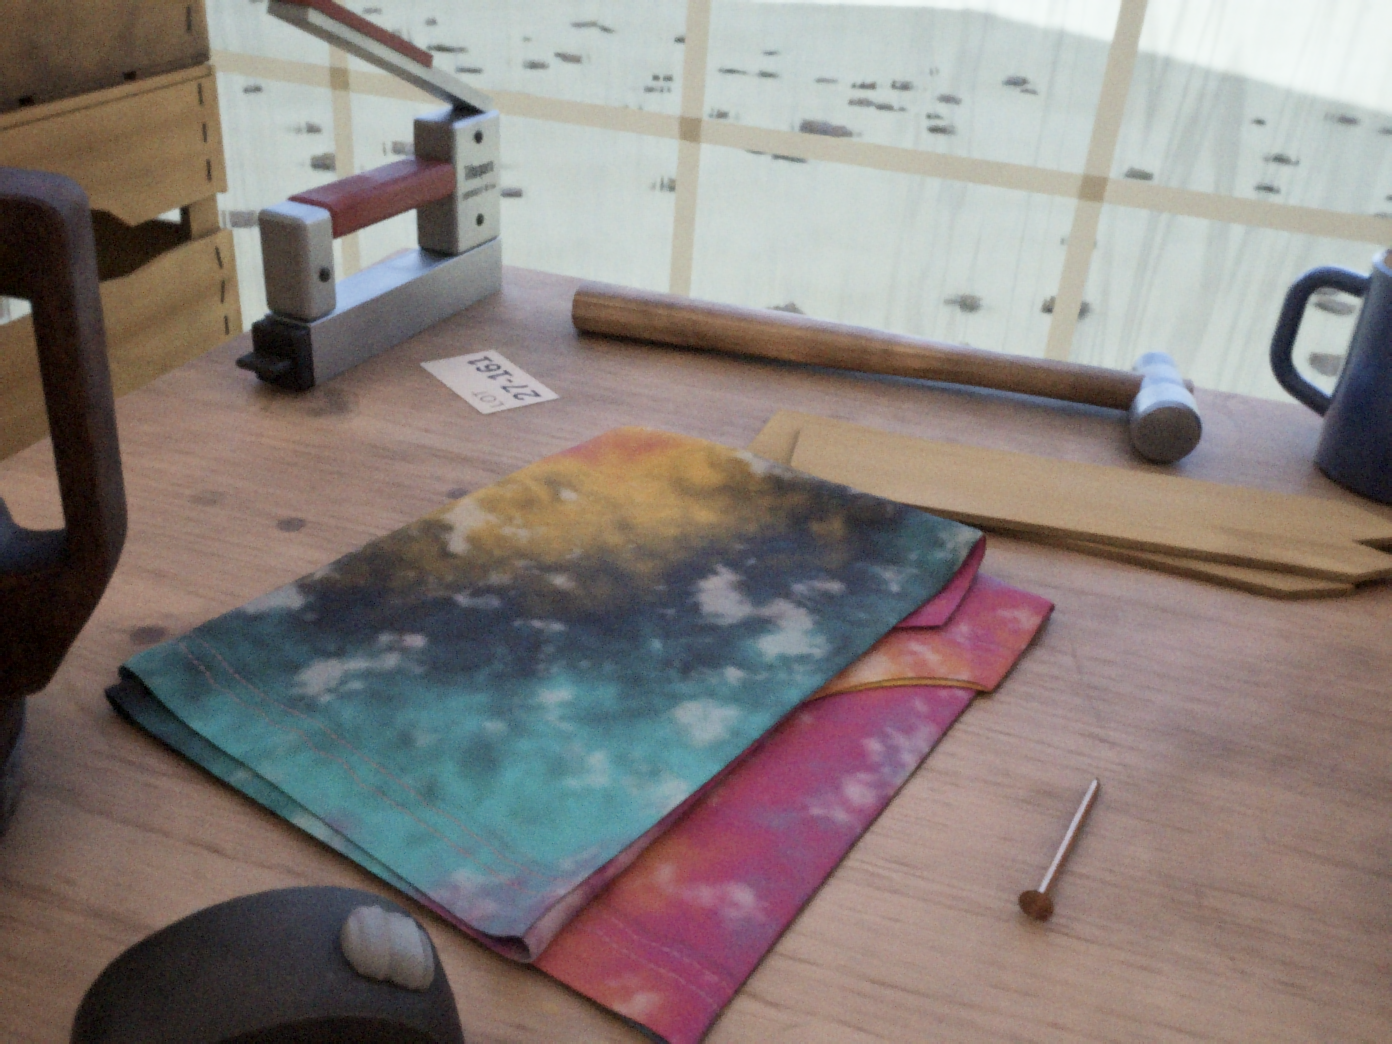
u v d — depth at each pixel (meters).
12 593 0.290
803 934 0.321
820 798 0.362
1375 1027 0.309
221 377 0.588
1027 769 0.384
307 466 0.519
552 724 0.372
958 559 0.460
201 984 0.216
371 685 0.382
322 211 0.562
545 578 0.441
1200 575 0.490
